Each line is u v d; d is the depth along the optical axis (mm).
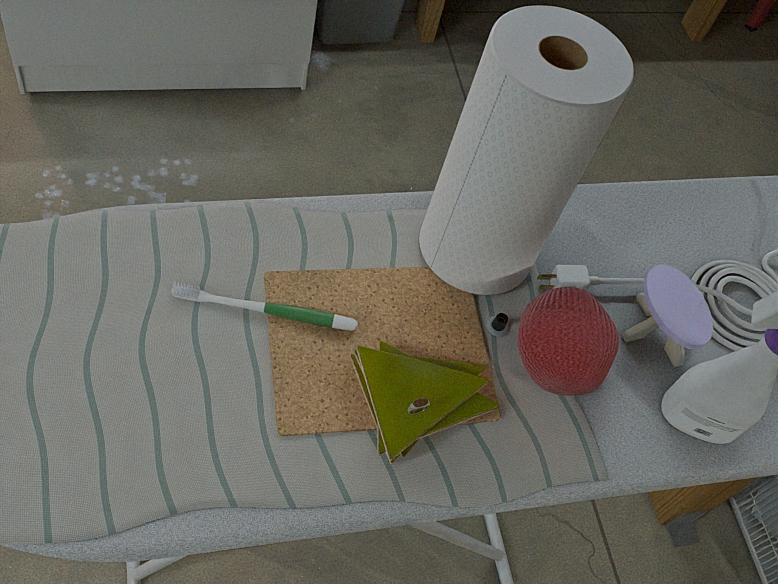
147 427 815
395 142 2270
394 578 1675
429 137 2298
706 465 889
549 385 870
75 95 2181
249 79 2226
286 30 2098
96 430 805
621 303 981
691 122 2493
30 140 2085
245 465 810
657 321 914
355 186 2171
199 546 771
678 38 2685
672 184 1092
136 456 798
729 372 822
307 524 793
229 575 1629
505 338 930
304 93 2310
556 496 848
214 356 864
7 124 2099
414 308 928
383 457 836
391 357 859
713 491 1656
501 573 1693
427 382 850
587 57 761
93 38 2014
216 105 2238
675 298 925
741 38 2735
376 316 915
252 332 885
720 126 2504
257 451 819
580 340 854
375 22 2383
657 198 1076
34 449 787
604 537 1788
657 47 2646
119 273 897
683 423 890
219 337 876
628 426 899
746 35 2747
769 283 1023
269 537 786
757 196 1105
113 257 905
